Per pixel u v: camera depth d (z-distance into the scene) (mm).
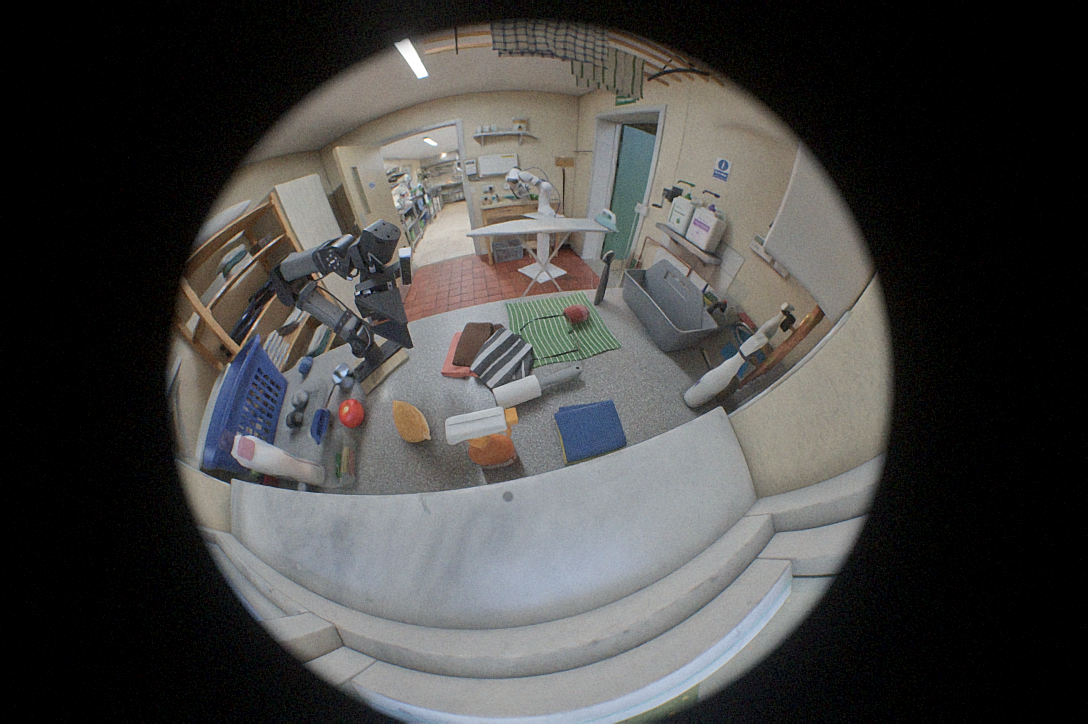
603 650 60
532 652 65
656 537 146
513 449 355
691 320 499
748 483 155
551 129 1295
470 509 170
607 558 141
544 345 576
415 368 545
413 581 123
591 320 631
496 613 112
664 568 125
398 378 528
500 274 2409
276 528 104
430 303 2151
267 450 200
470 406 483
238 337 349
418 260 2875
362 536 140
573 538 154
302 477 284
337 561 114
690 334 488
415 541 147
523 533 158
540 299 687
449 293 2232
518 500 175
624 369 533
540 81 560
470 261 2664
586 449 394
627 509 165
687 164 605
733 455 179
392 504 165
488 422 228
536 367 539
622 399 486
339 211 1377
